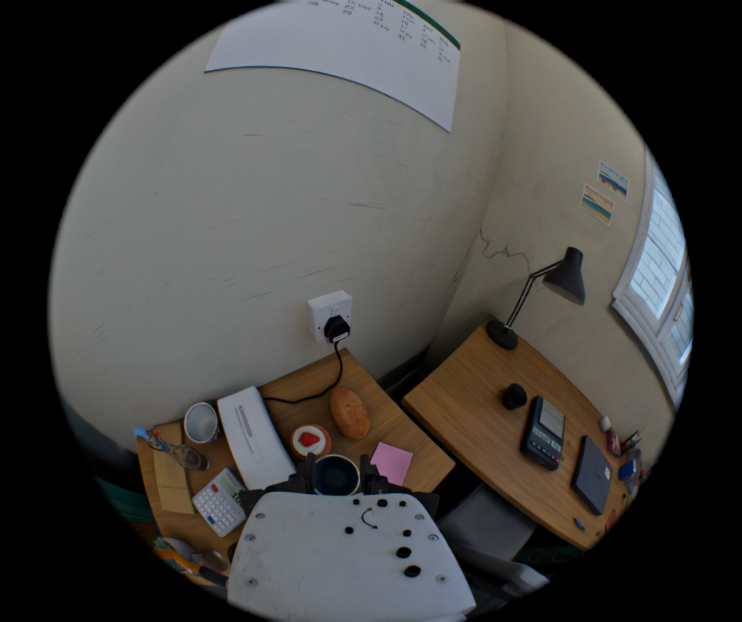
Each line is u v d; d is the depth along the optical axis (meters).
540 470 0.230
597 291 0.332
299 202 0.232
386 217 0.352
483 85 0.193
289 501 0.062
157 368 0.175
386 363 0.819
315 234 0.281
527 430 0.328
